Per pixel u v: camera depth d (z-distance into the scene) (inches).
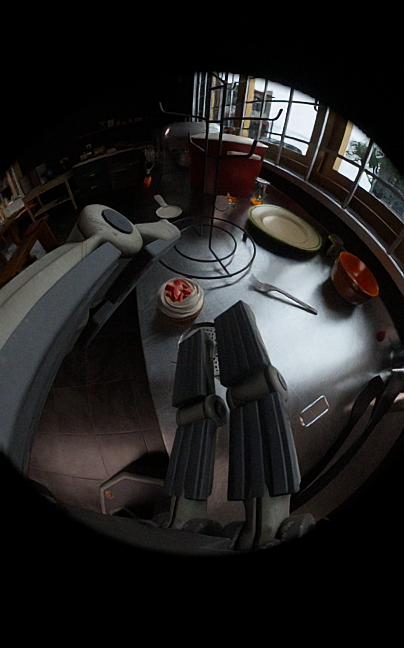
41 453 23.00
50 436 26.99
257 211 15.91
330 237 12.78
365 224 10.82
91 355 40.94
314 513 3.68
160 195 18.92
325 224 15.68
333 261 14.27
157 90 39.78
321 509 3.74
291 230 15.50
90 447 28.44
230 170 15.75
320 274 12.94
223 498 5.16
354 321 10.69
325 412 7.31
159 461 29.33
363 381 8.19
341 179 12.42
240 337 2.89
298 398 7.96
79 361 39.65
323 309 11.04
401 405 4.86
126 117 54.33
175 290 8.63
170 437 6.88
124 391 37.30
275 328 10.08
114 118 51.46
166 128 17.11
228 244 13.75
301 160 16.64
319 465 5.58
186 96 30.40
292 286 11.89
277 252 13.77
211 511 4.68
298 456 6.22
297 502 3.92
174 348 9.21
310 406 7.57
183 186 20.86
